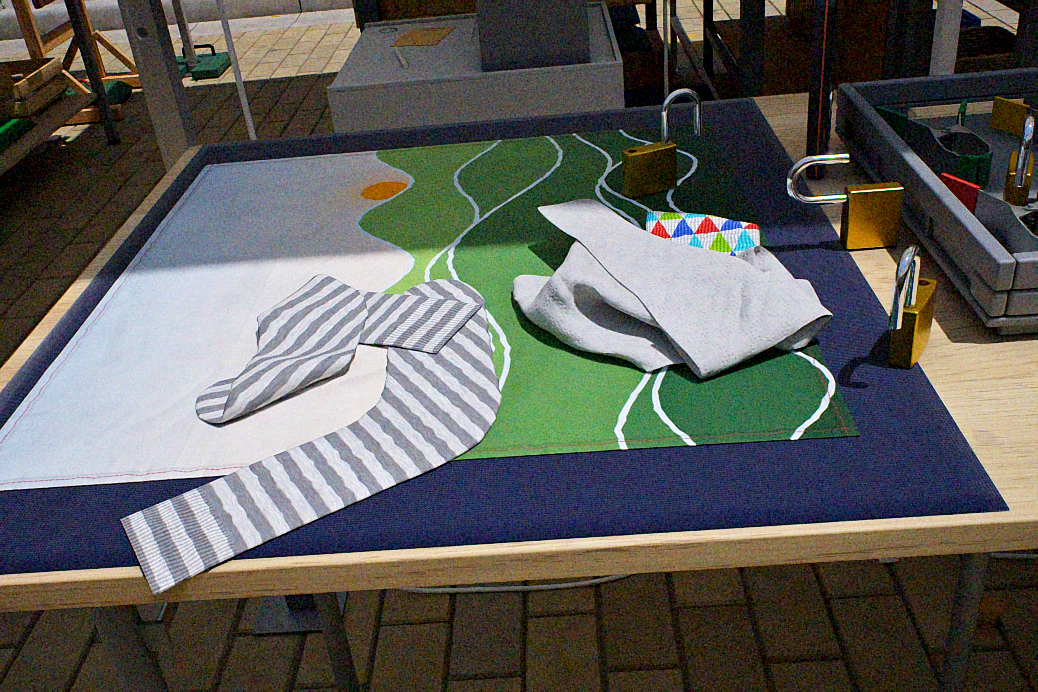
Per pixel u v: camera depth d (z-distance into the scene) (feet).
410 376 1.851
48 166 10.454
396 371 1.871
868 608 4.308
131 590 1.486
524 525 1.482
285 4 15.856
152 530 1.538
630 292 1.902
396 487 1.587
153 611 4.686
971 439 1.566
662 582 4.553
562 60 4.215
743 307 1.827
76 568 1.491
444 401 1.769
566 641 4.305
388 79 4.310
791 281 1.866
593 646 4.268
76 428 1.814
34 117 9.880
